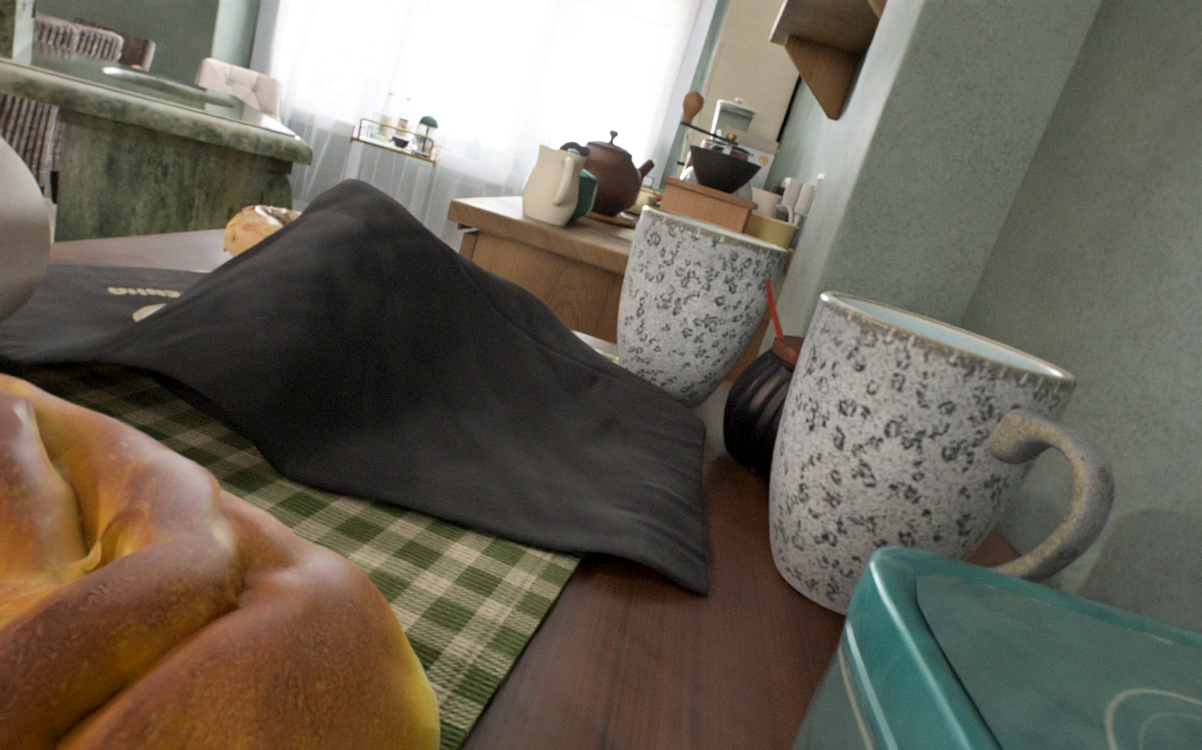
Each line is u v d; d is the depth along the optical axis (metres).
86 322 0.296
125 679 0.095
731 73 3.053
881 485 0.233
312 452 0.243
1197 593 0.295
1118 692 0.133
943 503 0.231
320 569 0.123
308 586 0.117
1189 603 0.297
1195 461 0.318
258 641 0.103
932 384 0.221
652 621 0.225
